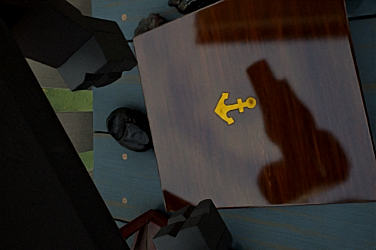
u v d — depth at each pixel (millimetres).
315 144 202
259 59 215
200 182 246
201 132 242
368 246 283
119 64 83
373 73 269
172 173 258
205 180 244
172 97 252
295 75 205
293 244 315
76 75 79
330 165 199
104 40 76
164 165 262
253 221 333
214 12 229
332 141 197
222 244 81
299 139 207
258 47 215
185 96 246
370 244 282
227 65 227
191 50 240
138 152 402
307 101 203
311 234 305
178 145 253
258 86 217
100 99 427
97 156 438
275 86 212
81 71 78
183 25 242
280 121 212
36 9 62
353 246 288
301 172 208
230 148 231
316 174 204
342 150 195
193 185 249
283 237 319
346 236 290
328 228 297
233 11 222
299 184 209
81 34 72
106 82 91
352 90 190
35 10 63
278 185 216
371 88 271
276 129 214
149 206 400
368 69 271
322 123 199
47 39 70
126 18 394
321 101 199
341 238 292
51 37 70
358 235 285
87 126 616
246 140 225
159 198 391
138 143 366
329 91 196
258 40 215
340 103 193
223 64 229
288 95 208
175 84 250
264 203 222
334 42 192
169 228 83
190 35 240
